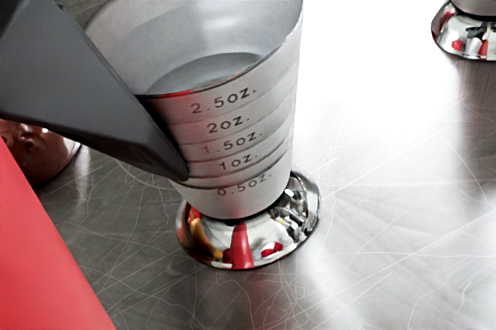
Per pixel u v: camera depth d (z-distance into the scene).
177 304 0.200
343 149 0.231
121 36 0.194
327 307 0.189
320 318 0.187
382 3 0.286
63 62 0.123
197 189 0.188
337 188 0.219
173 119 0.162
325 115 0.244
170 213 0.227
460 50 0.250
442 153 0.220
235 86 0.157
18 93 0.114
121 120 0.144
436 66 0.250
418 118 0.233
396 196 0.211
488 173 0.210
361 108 0.243
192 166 0.178
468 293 0.183
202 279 0.205
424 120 0.232
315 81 0.259
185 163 0.177
